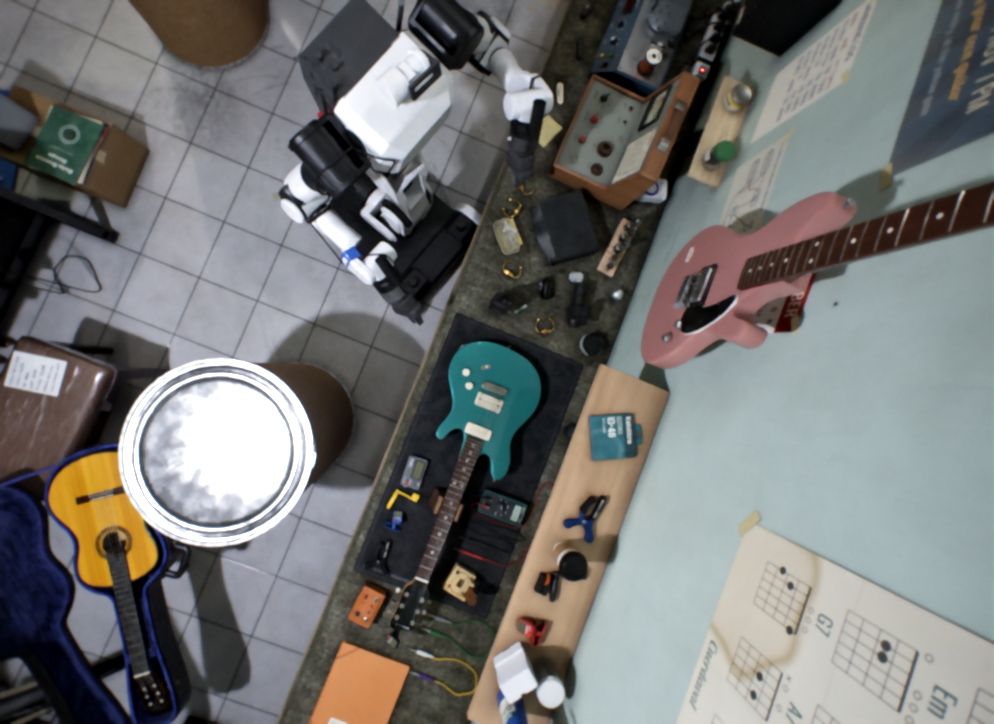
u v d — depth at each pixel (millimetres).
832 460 678
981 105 675
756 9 1222
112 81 2366
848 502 631
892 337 664
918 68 817
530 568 1140
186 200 2371
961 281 604
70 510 1724
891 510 576
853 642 559
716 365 1043
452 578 1580
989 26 713
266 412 1486
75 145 2047
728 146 1303
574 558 1044
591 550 1155
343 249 1356
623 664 948
